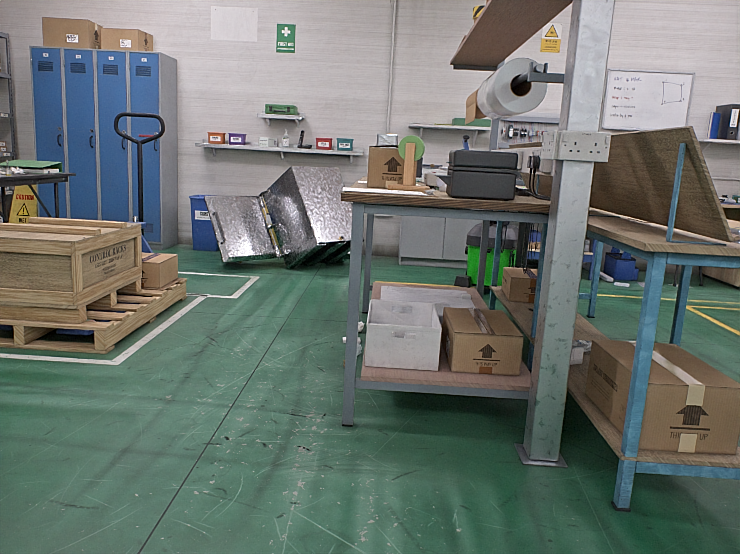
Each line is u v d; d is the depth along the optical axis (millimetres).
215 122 6104
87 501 1738
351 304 2212
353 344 2240
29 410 2297
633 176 2122
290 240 5251
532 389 2114
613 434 1942
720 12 5715
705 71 5819
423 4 5812
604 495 1916
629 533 1723
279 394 2573
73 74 5635
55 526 1618
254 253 5143
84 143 5751
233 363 2914
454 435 2278
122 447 2056
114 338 3043
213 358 2969
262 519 1697
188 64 6009
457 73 5918
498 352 2338
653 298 1708
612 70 5839
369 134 6063
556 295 1992
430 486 1914
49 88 5668
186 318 3631
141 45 5695
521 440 2266
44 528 1607
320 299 4279
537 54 5854
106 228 3349
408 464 2044
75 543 1554
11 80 6024
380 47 5902
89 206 5864
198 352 3043
